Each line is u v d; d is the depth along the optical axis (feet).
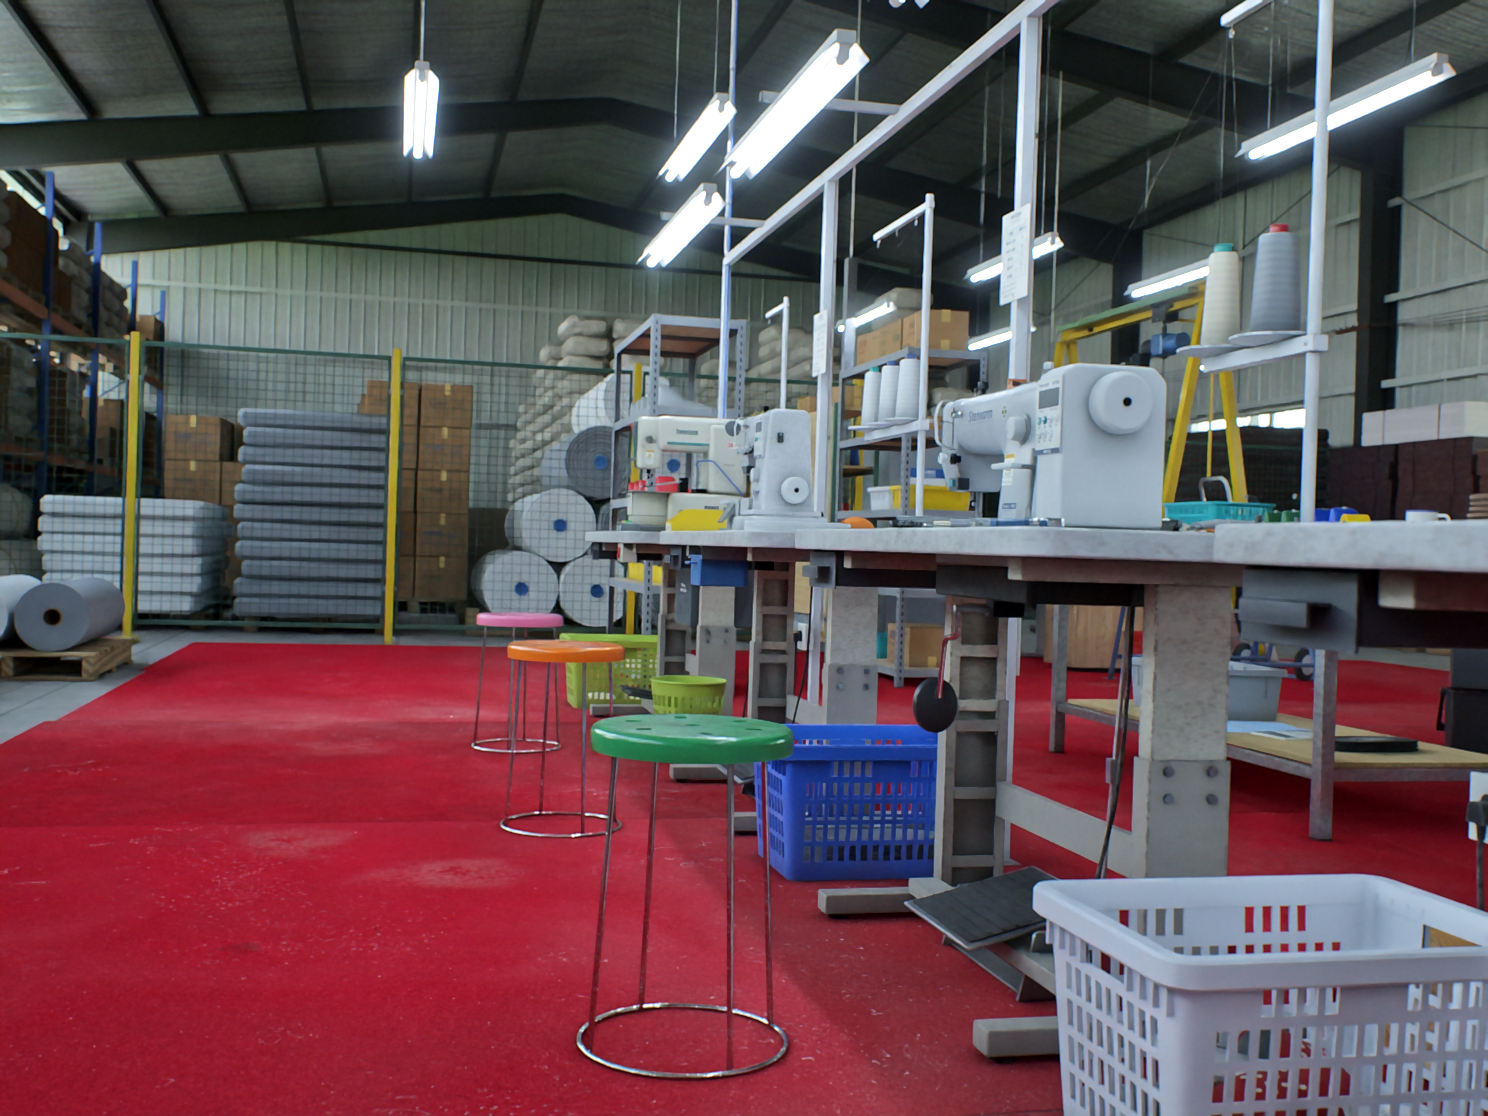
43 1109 5.881
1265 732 14.456
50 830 11.212
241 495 32.539
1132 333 66.357
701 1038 6.955
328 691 21.602
